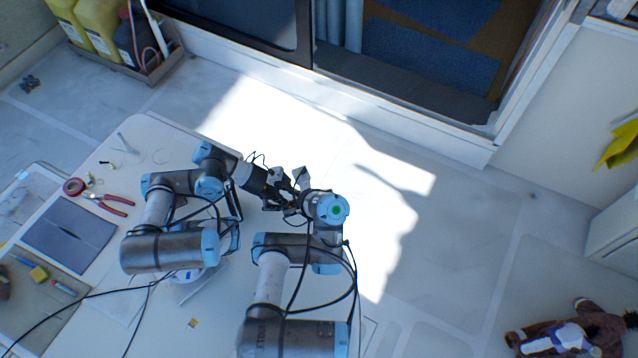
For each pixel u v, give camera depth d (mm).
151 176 919
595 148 1762
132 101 2413
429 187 2100
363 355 1721
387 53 2574
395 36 2655
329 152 2215
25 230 1215
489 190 2088
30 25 2460
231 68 2522
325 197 792
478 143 2007
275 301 708
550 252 1917
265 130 2295
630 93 1500
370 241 1954
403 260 1905
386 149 2222
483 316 1773
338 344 627
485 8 2789
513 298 1811
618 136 1620
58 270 1147
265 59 2303
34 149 2245
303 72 2231
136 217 1232
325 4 2182
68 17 2296
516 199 2060
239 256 1167
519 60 1896
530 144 1921
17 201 1570
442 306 1797
